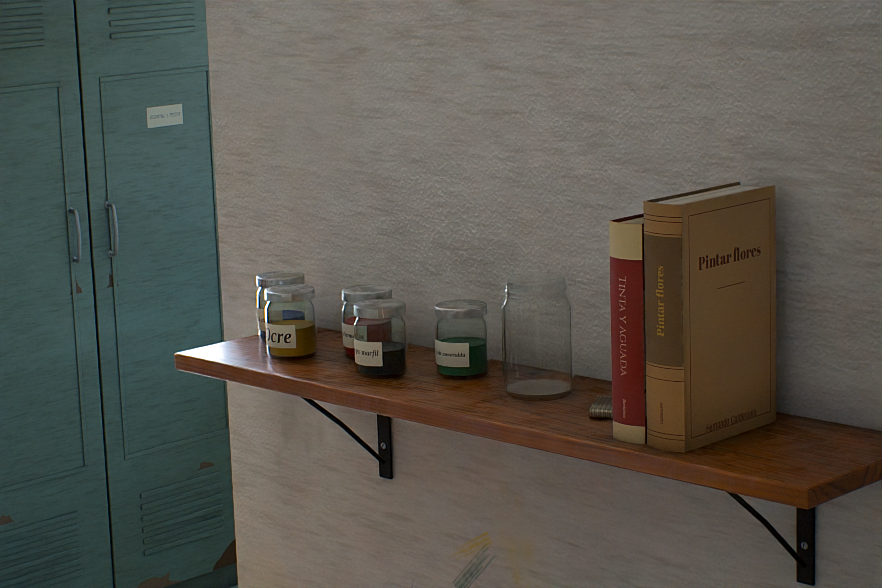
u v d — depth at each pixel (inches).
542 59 85.33
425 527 95.12
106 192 196.37
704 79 79.57
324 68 94.92
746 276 75.78
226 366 90.89
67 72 191.68
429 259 92.04
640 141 82.33
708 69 79.36
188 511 208.01
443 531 94.29
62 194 192.81
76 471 197.40
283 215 98.69
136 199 198.99
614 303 75.38
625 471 85.77
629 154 82.84
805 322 78.05
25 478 193.44
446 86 89.53
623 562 86.68
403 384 86.01
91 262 196.46
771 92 77.45
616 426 76.30
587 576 88.30
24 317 191.34
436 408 81.87
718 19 78.64
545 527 89.61
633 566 86.31
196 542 209.22
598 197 84.38
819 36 75.53
